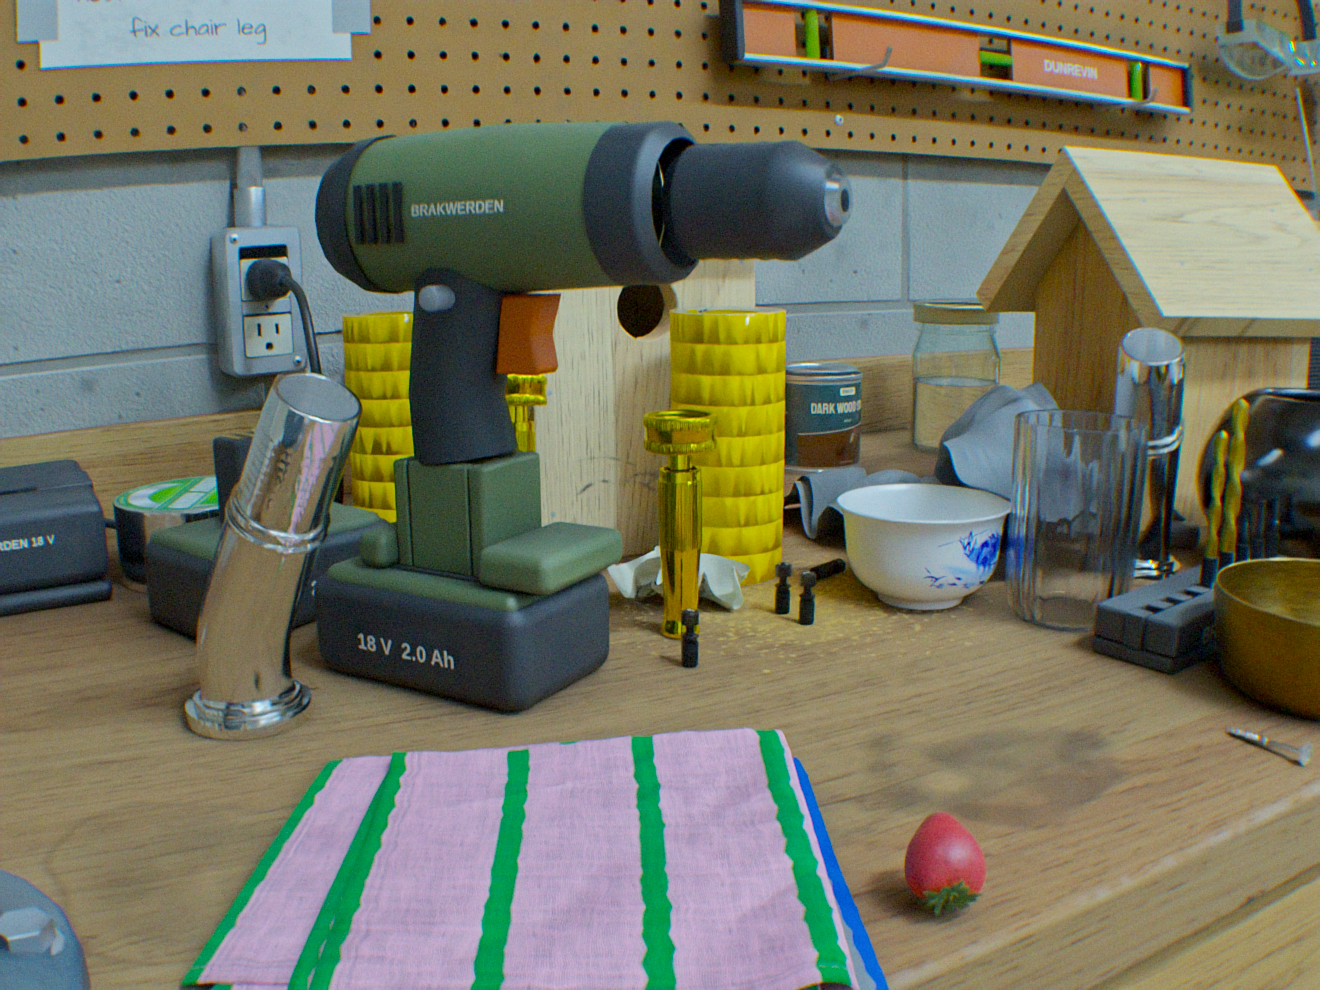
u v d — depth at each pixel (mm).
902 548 591
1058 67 1093
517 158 440
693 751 423
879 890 355
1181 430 603
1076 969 349
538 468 523
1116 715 473
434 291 468
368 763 440
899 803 410
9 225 782
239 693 478
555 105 913
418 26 850
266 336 837
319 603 538
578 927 326
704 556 650
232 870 376
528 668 490
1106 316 772
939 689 509
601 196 420
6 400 810
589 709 501
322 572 611
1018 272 827
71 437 817
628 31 924
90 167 797
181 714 503
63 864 377
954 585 594
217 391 877
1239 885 386
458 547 507
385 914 334
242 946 326
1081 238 786
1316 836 406
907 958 320
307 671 551
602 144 425
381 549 520
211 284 857
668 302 710
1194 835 374
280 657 485
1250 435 627
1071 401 821
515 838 376
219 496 611
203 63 790
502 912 334
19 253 790
